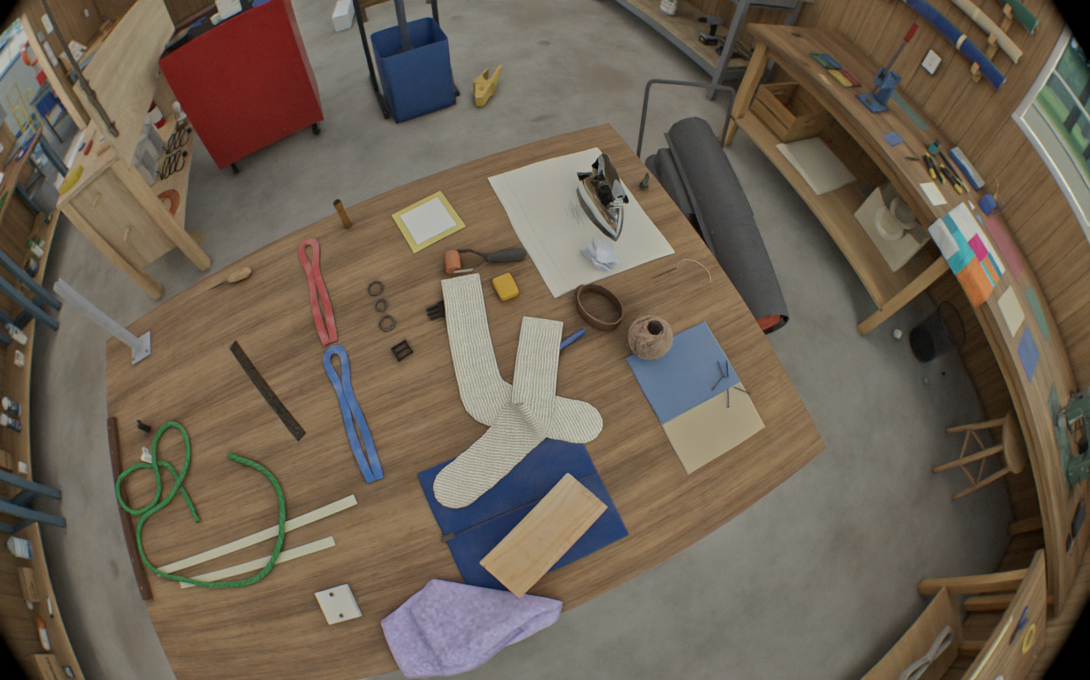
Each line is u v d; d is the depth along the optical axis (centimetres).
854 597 132.5
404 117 223.9
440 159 214.5
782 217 208.7
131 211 132.1
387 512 75.8
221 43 137.5
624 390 86.7
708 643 129.9
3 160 124.1
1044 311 103.2
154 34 129.5
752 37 240.2
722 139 182.2
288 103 190.4
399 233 99.9
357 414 82.6
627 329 91.9
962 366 177.5
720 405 85.7
